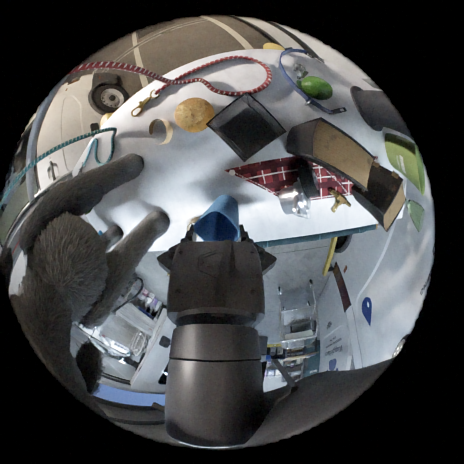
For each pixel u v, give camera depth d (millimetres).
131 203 356
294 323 1555
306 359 3024
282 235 314
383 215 102
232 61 107
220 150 237
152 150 256
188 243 176
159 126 221
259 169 242
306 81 83
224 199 253
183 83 139
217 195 294
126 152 265
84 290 103
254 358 66
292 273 1478
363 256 613
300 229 293
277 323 2462
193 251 163
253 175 252
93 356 62
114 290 177
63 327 50
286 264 1416
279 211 282
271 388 2434
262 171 243
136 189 325
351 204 217
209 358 61
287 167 225
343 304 827
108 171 193
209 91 164
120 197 352
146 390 653
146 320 2317
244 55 89
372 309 371
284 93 136
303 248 1248
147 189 319
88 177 154
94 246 137
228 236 252
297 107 148
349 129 125
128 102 178
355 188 182
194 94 171
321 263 1301
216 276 131
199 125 193
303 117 157
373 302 386
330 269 1350
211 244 173
